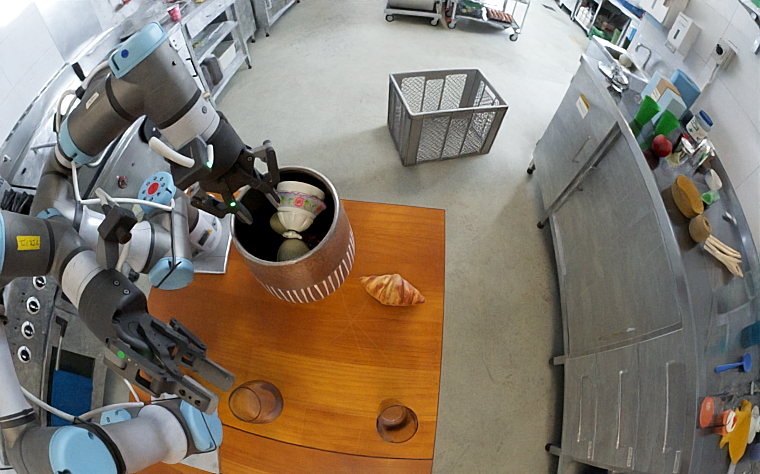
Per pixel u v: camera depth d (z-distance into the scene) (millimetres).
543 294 1382
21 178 617
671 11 762
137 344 180
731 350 377
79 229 258
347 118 1934
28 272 125
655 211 679
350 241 505
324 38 2538
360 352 537
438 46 2514
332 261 450
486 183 1710
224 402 462
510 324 1307
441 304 589
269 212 555
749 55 385
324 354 531
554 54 2725
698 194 598
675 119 702
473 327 1301
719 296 467
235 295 576
